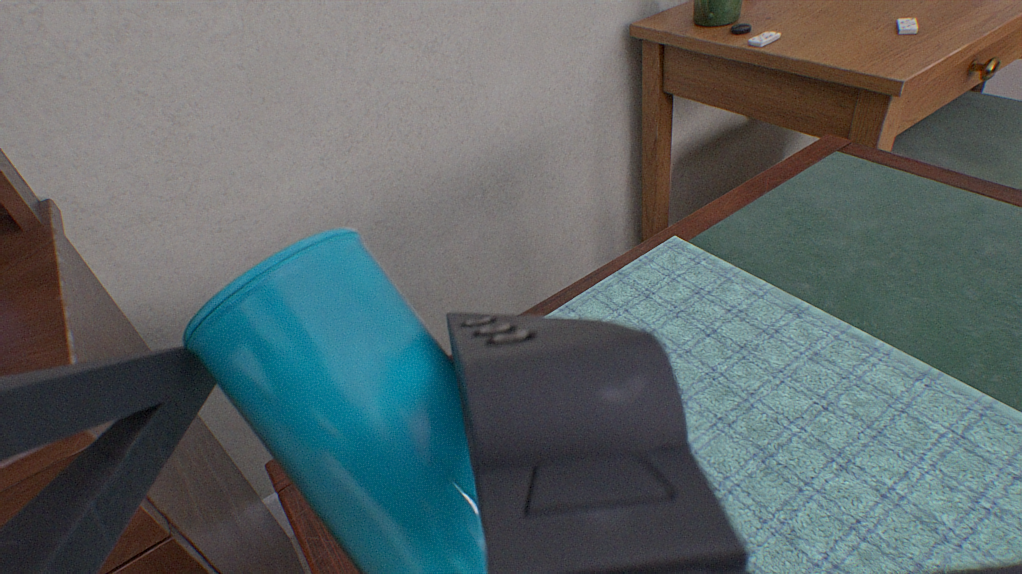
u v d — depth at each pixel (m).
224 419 1.018
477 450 0.053
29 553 0.088
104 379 0.099
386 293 0.118
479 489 0.090
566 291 0.597
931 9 0.937
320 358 0.105
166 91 0.748
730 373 0.483
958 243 0.570
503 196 1.147
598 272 0.613
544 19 1.016
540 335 0.068
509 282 1.267
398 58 0.900
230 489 0.871
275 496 1.154
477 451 0.053
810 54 0.869
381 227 1.021
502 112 1.055
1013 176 0.975
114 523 0.099
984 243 0.565
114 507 0.099
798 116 0.939
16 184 0.643
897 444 0.414
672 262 0.603
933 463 0.400
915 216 0.611
